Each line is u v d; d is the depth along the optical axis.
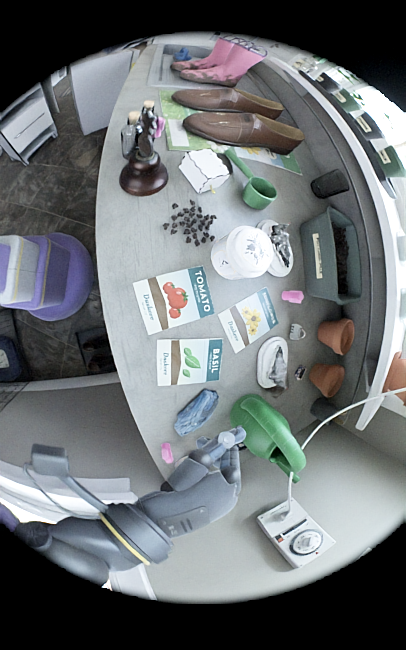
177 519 0.065
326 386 0.331
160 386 0.279
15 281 0.369
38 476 0.218
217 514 0.078
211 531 0.186
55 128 0.426
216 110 0.204
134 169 0.171
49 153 0.586
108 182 0.199
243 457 0.387
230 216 0.273
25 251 0.391
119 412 0.695
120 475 0.357
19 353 0.813
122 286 0.238
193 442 0.322
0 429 0.324
